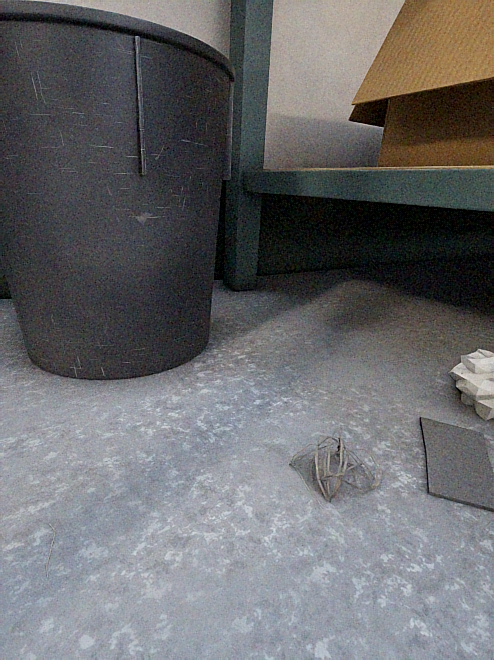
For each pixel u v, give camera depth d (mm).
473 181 287
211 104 299
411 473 247
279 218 737
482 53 332
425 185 321
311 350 426
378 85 418
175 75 263
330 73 683
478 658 150
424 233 982
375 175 364
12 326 449
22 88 240
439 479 239
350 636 155
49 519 200
